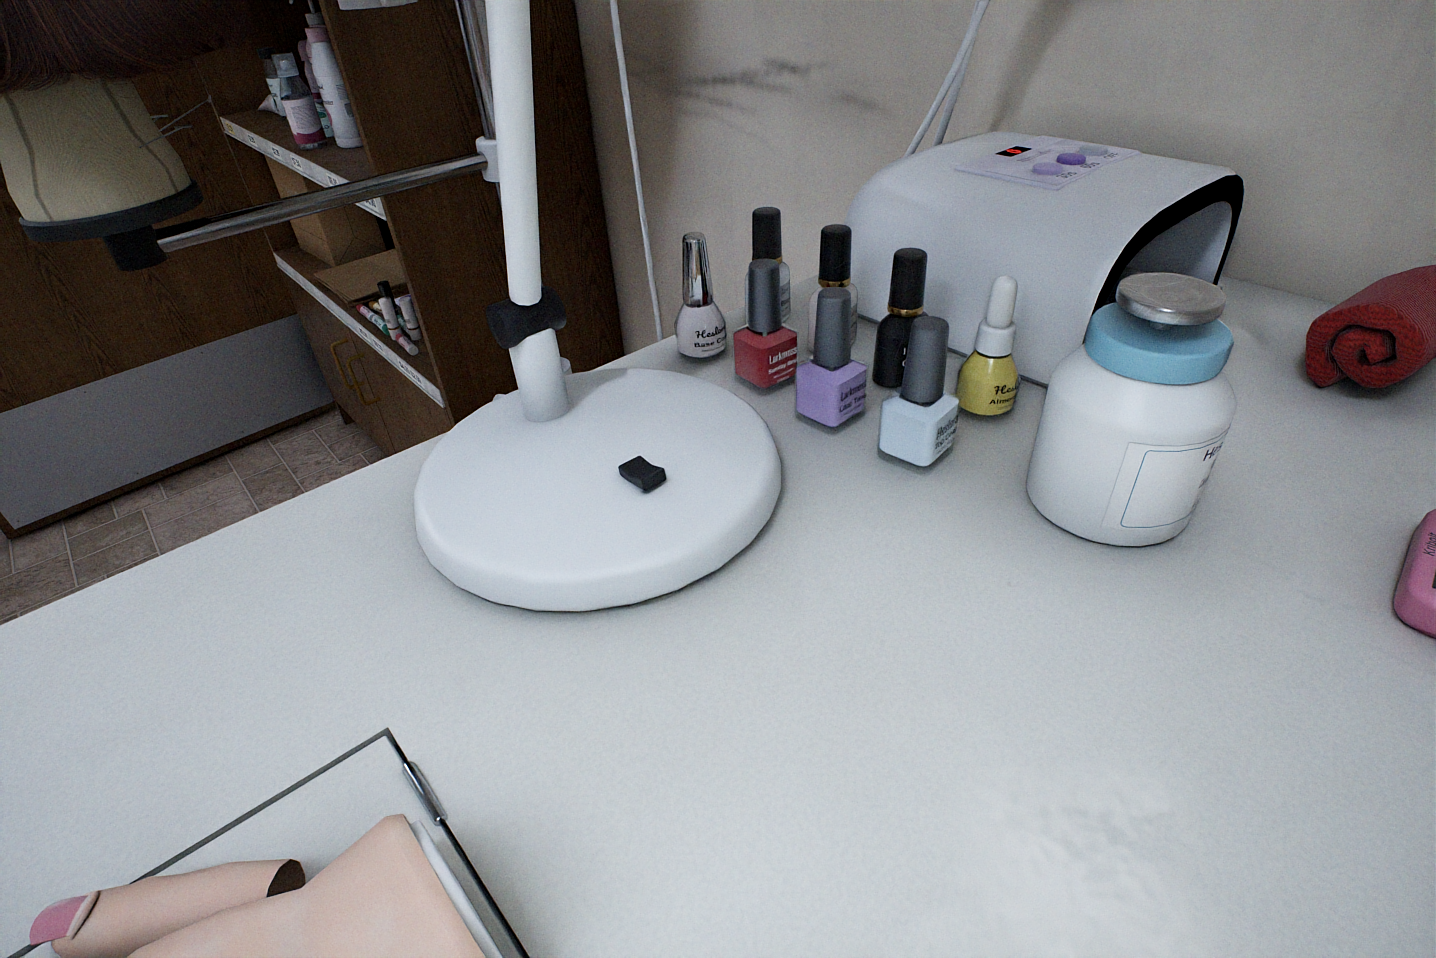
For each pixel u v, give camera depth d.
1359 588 0.303
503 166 0.300
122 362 1.632
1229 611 0.297
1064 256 0.406
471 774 0.259
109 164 0.497
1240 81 0.491
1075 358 0.319
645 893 0.224
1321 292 0.508
